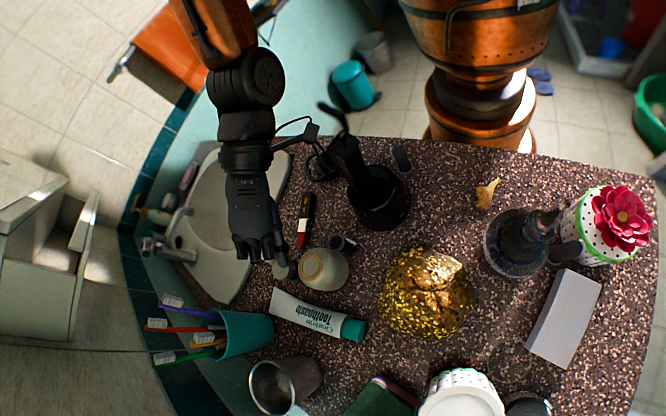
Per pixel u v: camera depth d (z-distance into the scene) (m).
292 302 0.305
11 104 0.268
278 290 0.346
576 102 0.663
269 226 0.242
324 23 1.194
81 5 0.326
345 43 1.408
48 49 0.305
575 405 0.091
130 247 0.555
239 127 0.206
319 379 0.246
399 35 1.560
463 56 0.348
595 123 0.586
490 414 0.105
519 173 0.212
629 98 0.465
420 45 0.433
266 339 0.305
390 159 0.326
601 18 0.543
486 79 0.434
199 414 0.175
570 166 0.173
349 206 0.337
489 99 0.462
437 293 0.198
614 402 0.068
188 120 0.757
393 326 0.221
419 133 1.168
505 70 0.330
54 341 0.137
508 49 0.280
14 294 0.105
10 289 0.102
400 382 0.207
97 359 0.162
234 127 0.210
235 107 0.215
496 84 0.437
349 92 1.322
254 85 0.188
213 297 0.421
